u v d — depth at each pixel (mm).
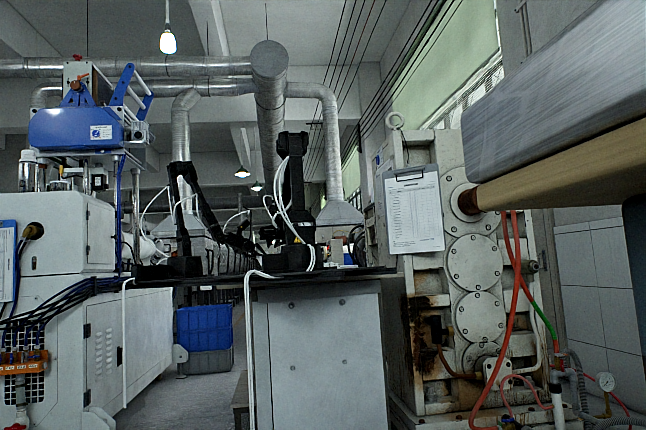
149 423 2343
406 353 1754
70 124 2282
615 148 74
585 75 78
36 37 5905
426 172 1702
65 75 2436
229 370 3435
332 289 1548
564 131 84
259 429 1469
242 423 2250
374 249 2850
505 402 1534
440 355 1639
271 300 1520
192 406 2596
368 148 7615
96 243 2002
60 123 2277
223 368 3436
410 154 1863
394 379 1958
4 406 1762
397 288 1836
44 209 1868
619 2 69
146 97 2825
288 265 1215
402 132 1791
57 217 1870
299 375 1504
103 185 2523
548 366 1741
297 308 1531
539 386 1760
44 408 1777
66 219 1873
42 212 1866
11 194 1861
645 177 81
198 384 3106
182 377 3312
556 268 2622
